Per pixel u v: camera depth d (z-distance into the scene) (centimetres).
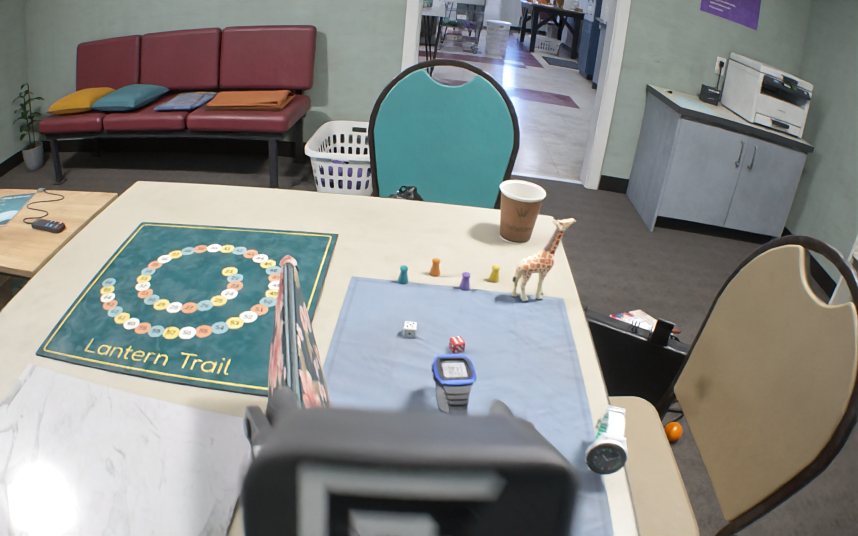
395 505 7.1
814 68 242.5
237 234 85.1
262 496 6.9
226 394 55.4
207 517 41.3
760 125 241.2
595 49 666.6
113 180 279.6
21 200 157.8
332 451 7.1
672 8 254.2
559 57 865.1
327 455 7.0
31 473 39.5
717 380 79.1
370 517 7.1
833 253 58.1
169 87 281.7
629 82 282.5
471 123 141.6
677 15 256.0
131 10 268.2
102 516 38.3
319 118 308.0
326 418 8.4
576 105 526.3
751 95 236.3
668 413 158.5
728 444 71.1
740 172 252.2
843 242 223.9
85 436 45.8
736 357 75.7
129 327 62.1
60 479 40.2
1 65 252.8
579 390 61.0
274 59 274.2
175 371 56.7
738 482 65.6
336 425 8.0
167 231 84.2
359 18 274.2
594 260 241.9
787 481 55.6
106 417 48.8
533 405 58.5
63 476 40.6
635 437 85.8
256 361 60.1
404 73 138.7
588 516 45.5
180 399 53.6
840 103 219.9
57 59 283.2
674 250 260.1
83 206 157.0
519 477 7.3
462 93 138.9
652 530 68.6
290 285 45.2
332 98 300.9
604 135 300.4
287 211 94.2
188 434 49.3
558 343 68.5
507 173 146.3
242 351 61.3
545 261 72.9
